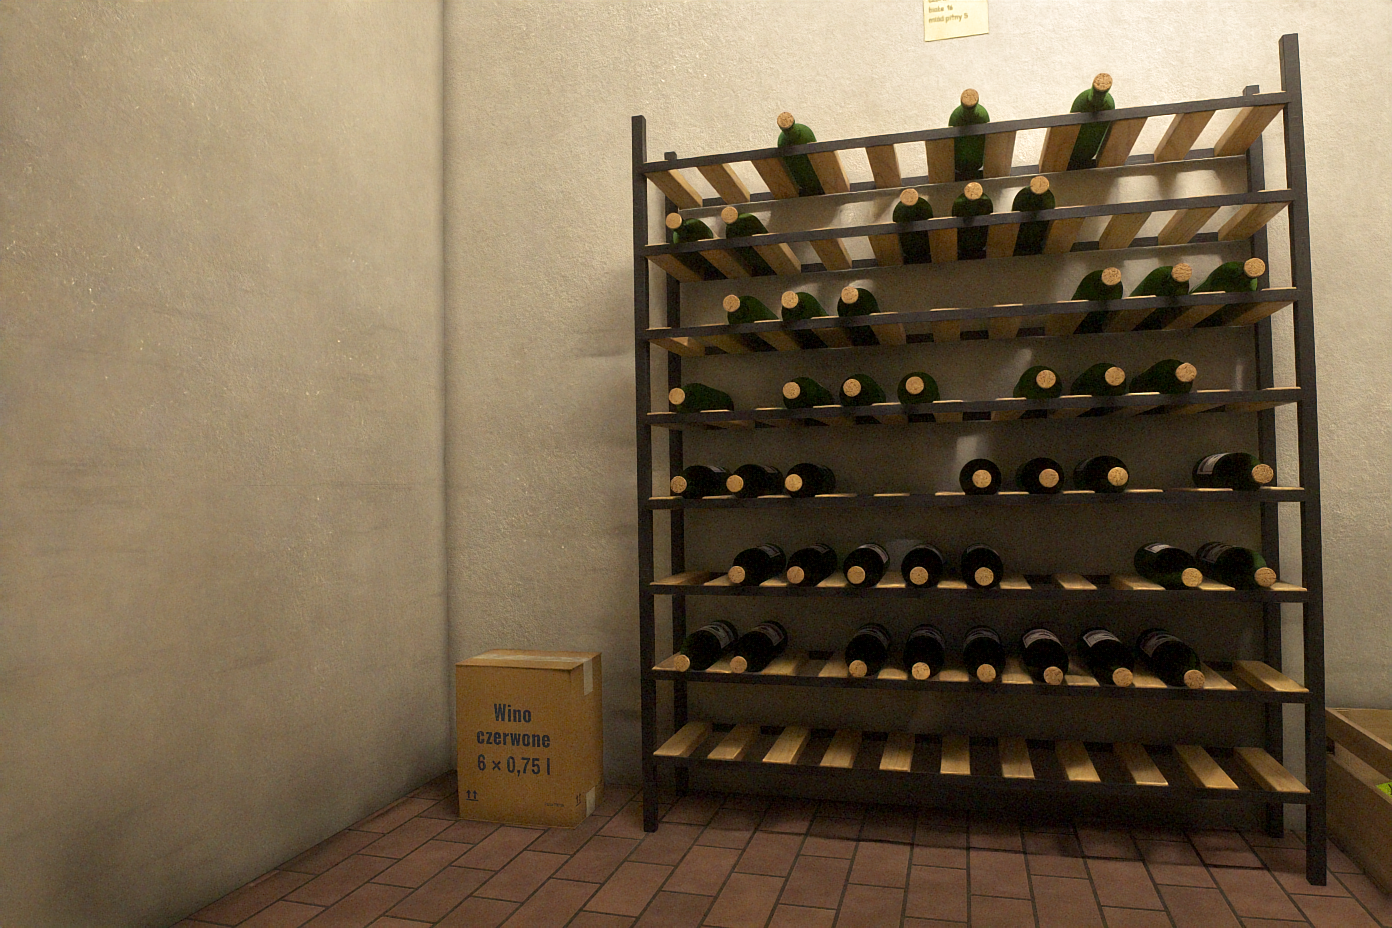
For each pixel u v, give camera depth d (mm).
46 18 1222
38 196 1212
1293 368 1695
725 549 2000
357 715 1851
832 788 1925
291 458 1686
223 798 1501
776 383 1975
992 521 1845
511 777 1817
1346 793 1547
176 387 1434
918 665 1559
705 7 2035
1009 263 1844
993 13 1860
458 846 1704
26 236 1195
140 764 1348
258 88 1618
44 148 1220
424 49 2144
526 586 2132
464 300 2192
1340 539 1668
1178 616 1744
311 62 1756
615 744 2064
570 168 2120
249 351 1589
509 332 2156
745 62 2007
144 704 1359
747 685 1981
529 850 1682
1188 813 1732
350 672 1834
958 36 1878
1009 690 1571
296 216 1711
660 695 2036
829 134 1952
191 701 1445
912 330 1896
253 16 1606
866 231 1654
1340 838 1572
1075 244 1790
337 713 1791
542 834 1760
